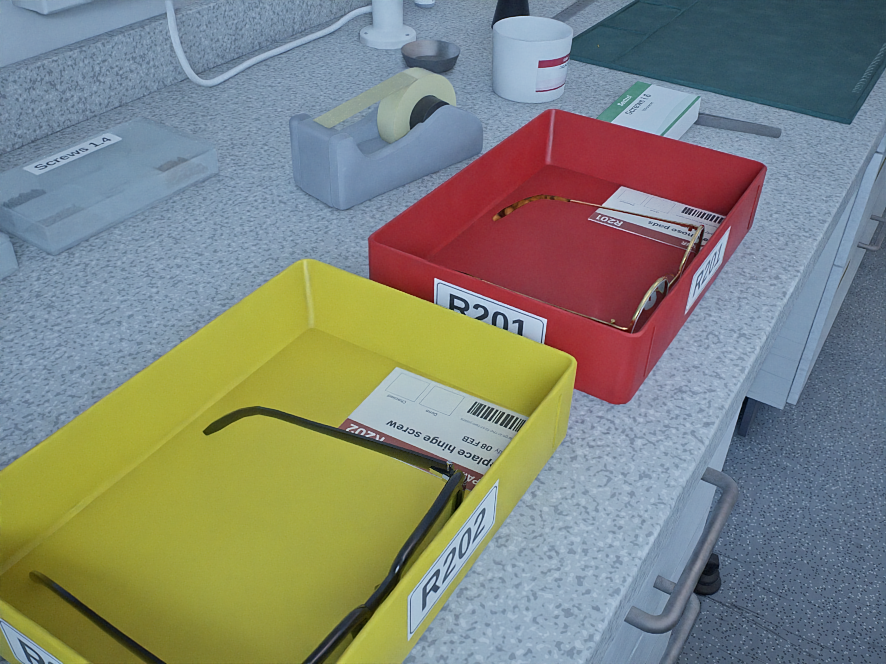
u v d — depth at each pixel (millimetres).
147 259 574
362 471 418
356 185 626
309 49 902
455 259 571
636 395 476
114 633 307
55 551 375
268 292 468
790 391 1649
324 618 352
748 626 1403
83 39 742
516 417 450
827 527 1573
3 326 512
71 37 731
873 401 1856
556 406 409
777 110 803
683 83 845
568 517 405
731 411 493
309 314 507
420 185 666
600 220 617
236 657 337
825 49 937
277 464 420
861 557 1520
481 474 417
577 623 360
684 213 628
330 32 939
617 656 605
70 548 376
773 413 1818
